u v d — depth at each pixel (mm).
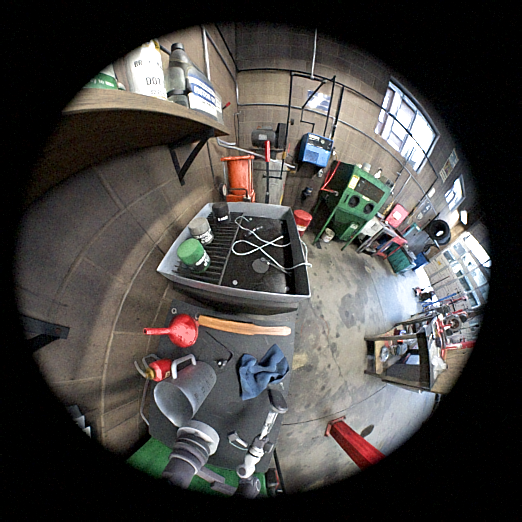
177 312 358
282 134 522
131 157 113
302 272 309
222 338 313
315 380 568
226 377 221
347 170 672
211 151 535
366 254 1662
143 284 288
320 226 2030
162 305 390
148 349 240
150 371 128
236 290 260
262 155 764
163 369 167
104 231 120
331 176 926
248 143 971
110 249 148
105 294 125
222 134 292
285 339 309
